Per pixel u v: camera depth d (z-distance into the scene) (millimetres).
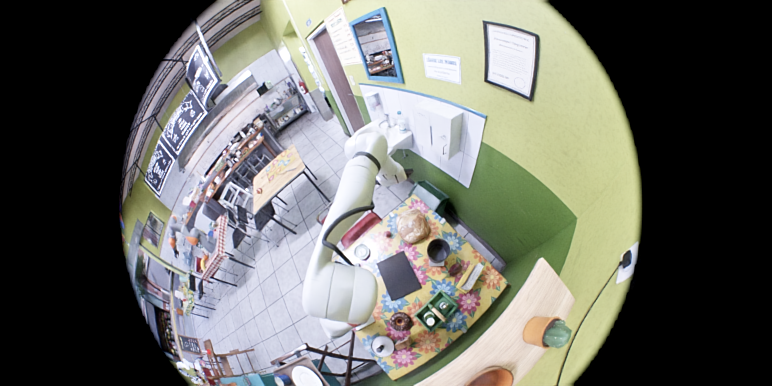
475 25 277
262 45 2294
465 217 1424
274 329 1383
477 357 205
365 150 343
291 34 1699
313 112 4625
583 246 237
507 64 326
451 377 194
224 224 1729
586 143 202
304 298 174
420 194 1419
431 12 340
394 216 994
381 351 543
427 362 667
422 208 973
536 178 550
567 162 338
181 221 3051
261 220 1771
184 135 1540
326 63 1621
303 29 1073
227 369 554
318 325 1363
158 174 1125
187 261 2533
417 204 996
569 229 411
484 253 1360
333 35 919
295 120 4804
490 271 674
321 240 209
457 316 612
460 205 1379
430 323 502
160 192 1343
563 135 300
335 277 194
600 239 141
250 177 3267
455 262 758
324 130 3508
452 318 614
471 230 1446
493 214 1032
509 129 548
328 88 2054
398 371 518
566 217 440
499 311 596
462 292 668
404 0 336
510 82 379
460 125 783
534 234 722
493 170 806
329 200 2099
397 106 1163
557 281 212
